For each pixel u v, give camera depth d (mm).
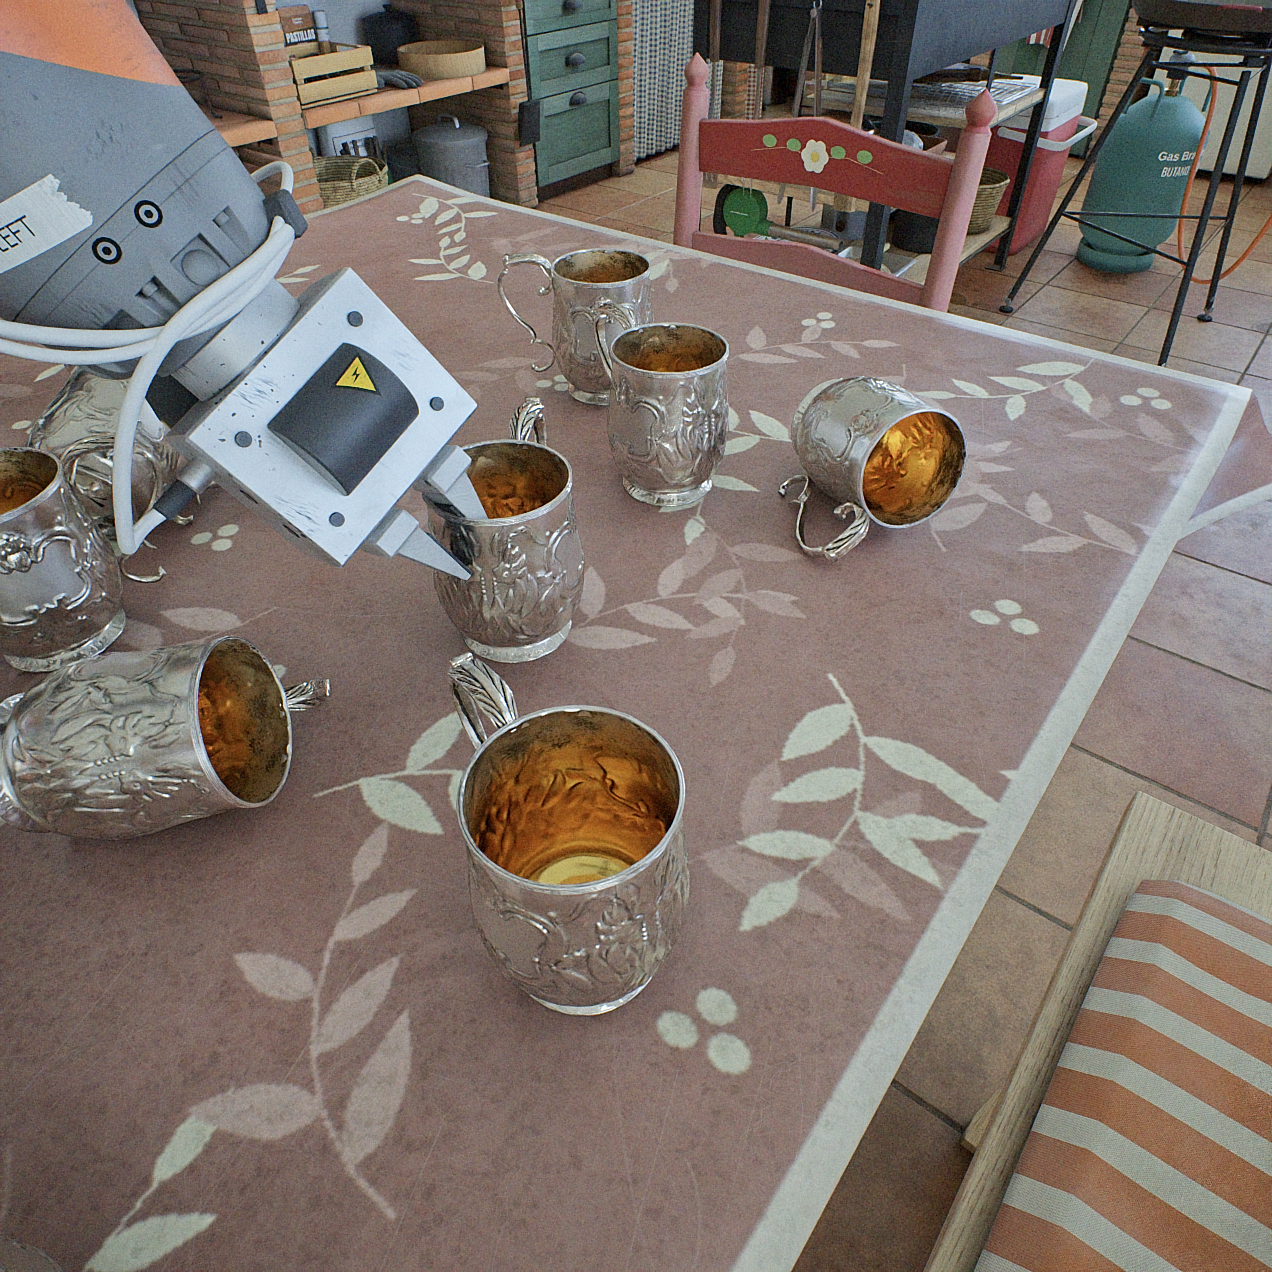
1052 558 541
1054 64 2568
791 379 734
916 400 533
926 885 369
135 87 282
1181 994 602
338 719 451
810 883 374
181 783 352
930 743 431
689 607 516
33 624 446
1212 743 1409
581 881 367
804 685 466
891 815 399
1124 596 509
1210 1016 589
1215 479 692
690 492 598
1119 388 707
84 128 271
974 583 527
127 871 385
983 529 570
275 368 340
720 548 559
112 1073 321
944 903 363
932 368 745
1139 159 2712
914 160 918
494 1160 298
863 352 770
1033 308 2727
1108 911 696
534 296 873
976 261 3036
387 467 372
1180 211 2747
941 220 926
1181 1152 527
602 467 633
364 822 404
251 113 2608
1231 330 2595
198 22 2534
